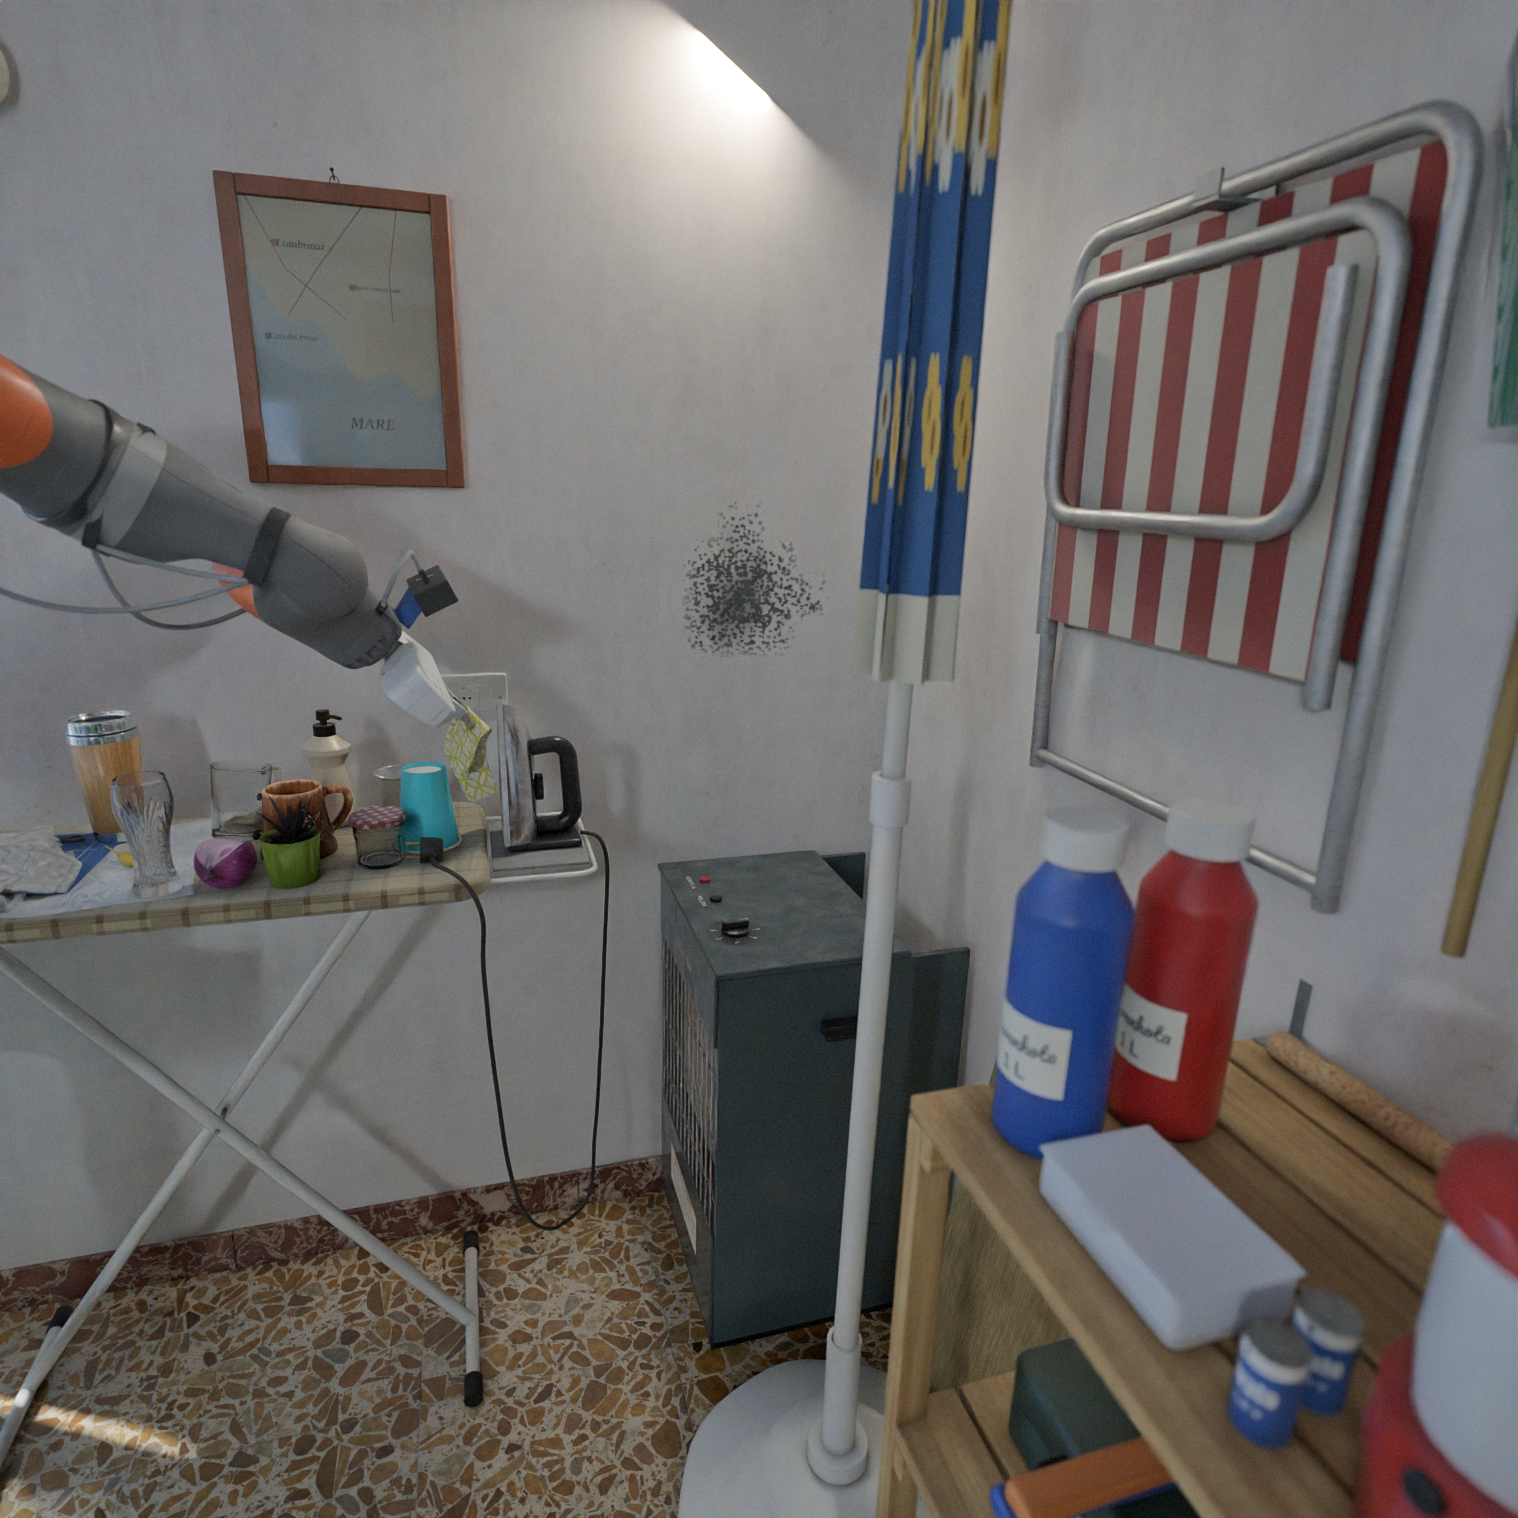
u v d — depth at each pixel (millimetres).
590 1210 1892
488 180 1376
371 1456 1405
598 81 1381
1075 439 1137
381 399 1406
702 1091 1490
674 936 1621
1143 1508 749
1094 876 699
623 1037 1837
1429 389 742
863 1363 1576
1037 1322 1295
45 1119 1569
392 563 1483
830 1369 1232
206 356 1339
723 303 1515
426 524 1481
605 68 1379
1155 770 1110
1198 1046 748
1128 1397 562
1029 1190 721
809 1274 1543
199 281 1312
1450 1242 428
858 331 1588
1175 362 970
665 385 1525
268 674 1477
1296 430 837
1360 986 866
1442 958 790
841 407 1615
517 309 1434
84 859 1277
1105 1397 841
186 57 1242
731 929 1452
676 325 1504
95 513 945
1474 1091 771
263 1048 1423
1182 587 988
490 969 1719
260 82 1271
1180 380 965
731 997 1354
